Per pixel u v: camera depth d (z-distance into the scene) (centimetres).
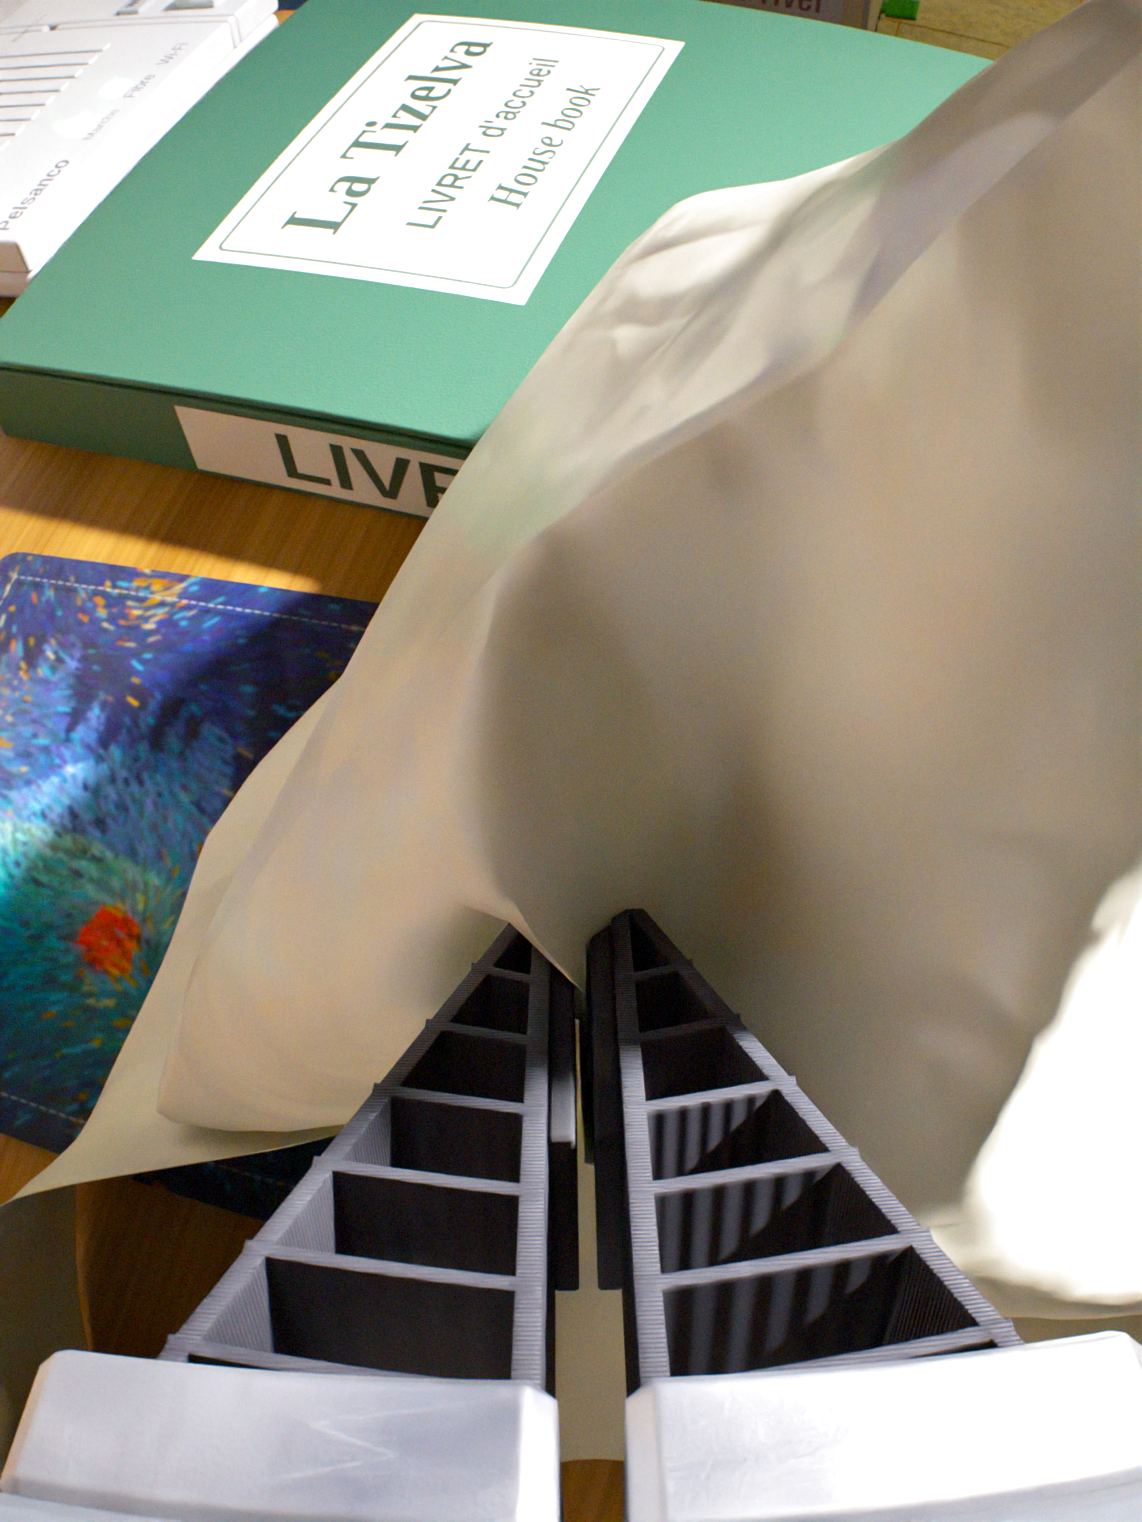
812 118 38.3
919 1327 7.3
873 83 39.6
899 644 9.4
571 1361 24.0
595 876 11.3
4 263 37.8
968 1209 11.7
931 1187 11.7
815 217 14.1
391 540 34.3
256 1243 7.4
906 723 9.6
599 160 36.9
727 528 11.2
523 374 32.1
